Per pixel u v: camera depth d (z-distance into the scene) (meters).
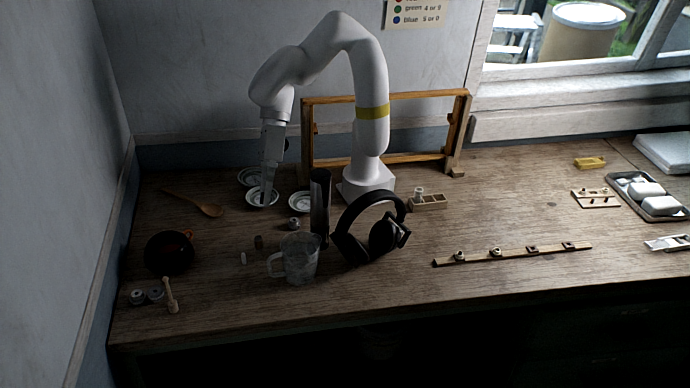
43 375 0.799
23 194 0.776
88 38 1.169
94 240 1.069
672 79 1.686
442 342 1.935
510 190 1.540
